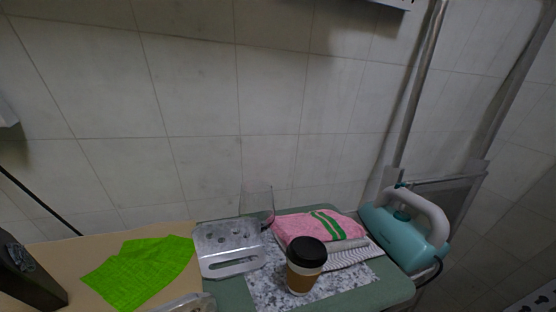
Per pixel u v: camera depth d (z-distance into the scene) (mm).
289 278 353
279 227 483
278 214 568
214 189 543
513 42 589
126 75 350
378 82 519
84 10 293
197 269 406
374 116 578
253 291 382
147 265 383
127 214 502
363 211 601
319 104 501
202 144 462
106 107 366
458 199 826
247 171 545
